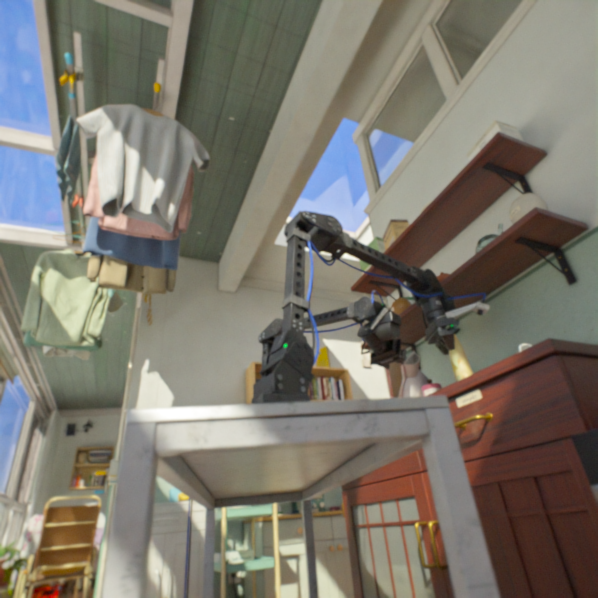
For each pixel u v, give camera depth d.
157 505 2.450
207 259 3.855
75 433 7.272
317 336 0.824
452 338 1.094
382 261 1.097
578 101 1.170
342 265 3.862
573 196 1.148
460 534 0.431
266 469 0.872
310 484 1.283
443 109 1.712
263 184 2.691
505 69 1.442
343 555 2.646
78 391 6.637
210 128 2.618
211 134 2.658
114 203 1.752
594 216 1.087
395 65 2.176
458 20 2.025
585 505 0.667
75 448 7.210
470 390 0.925
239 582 2.711
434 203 1.387
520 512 0.767
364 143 2.424
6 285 3.807
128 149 1.837
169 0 1.974
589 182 1.111
